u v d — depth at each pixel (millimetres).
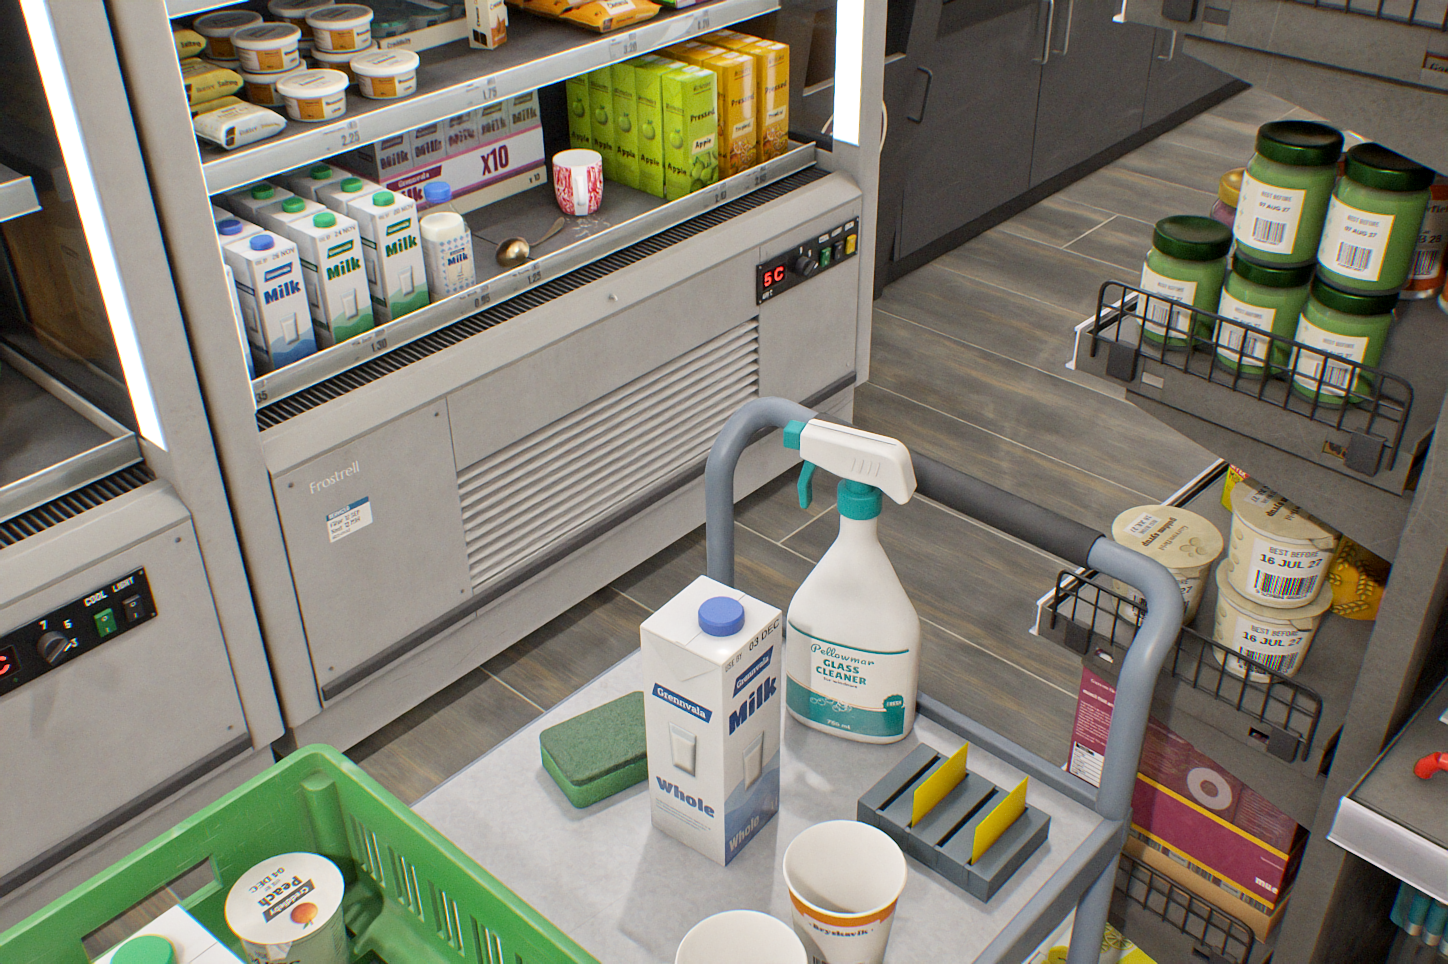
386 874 968
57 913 850
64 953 865
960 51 3395
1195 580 1215
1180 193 4124
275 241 1939
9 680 1683
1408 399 949
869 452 1008
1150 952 1375
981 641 2476
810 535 2745
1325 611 1268
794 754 1132
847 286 2700
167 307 1661
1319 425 1008
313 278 2002
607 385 2292
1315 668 1205
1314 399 996
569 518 2363
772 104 2567
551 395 2203
